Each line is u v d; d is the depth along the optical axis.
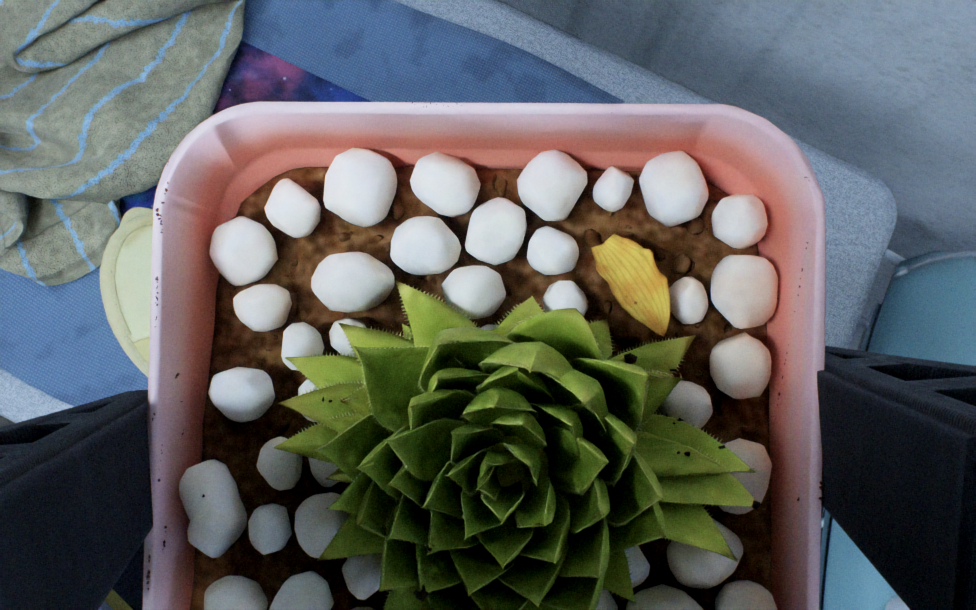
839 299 0.499
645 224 0.104
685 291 0.098
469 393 0.084
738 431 0.101
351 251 0.107
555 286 0.101
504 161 0.106
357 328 0.098
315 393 0.093
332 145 0.105
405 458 0.080
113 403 0.095
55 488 0.074
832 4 0.437
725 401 0.101
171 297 0.098
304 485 0.103
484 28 0.519
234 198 0.108
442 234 0.099
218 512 0.097
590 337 0.084
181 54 0.496
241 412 0.100
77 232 0.476
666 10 0.503
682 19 0.504
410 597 0.093
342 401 0.089
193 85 0.485
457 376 0.081
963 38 0.418
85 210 0.478
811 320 0.090
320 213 0.108
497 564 0.083
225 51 0.495
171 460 0.099
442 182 0.100
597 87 0.514
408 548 0.087
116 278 0.428
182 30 0.498
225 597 0.097
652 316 0.097
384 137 0.101
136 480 0.092
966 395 0.075
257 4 0.513
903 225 0.610
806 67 0.494
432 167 0.100
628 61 0.523
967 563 0.065
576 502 0.085
